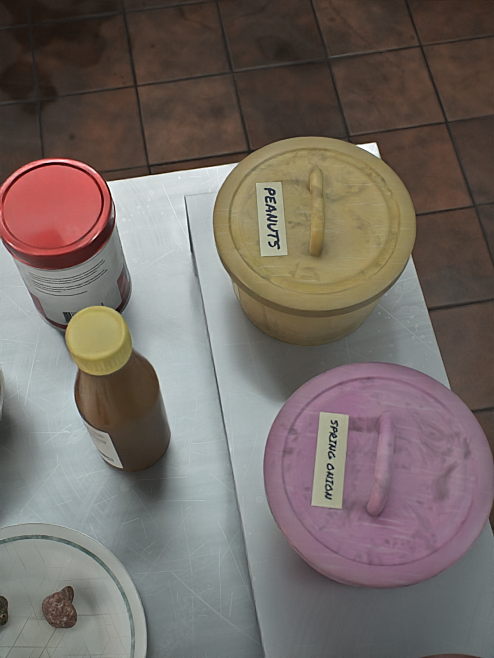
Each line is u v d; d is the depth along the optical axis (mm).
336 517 506
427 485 514
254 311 618
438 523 505
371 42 1951
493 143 1839
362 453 522
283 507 508
